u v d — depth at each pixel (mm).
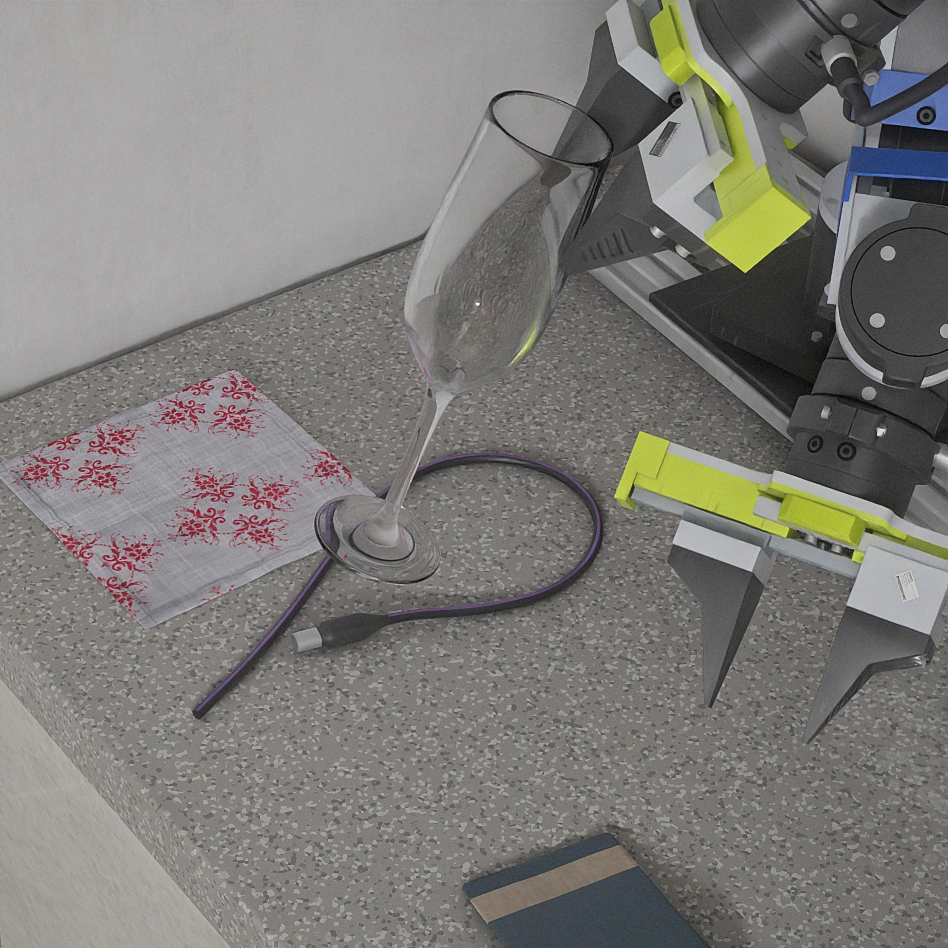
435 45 1377
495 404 1317
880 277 980
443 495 1255
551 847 1069
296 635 1153
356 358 1345
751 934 1035
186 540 1217
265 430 1288
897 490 1034
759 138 871
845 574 1045
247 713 1125
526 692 1144
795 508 1026
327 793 1088
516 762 1108
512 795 1092
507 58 1419
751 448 1296
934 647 1040
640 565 1218
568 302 1395
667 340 1370
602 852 1059
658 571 1215
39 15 1196
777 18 879
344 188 1393
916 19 1037
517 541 1229
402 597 1192
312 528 1229
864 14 879
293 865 1054
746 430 1308
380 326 1369
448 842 1068
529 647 1168
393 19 1346
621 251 931
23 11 1189
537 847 1068
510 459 1273
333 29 1322
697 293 1344
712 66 890
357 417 1303
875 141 1049
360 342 1356
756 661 1167
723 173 877
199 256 1351
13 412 1294
